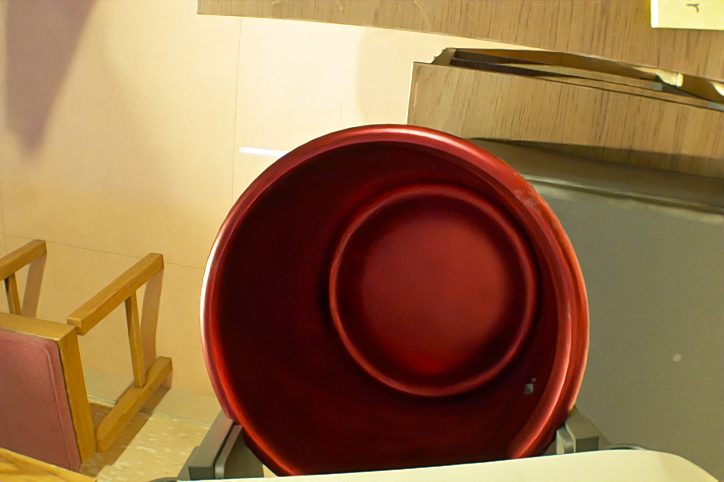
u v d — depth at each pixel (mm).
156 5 1194
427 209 212
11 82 1298
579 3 392
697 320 435
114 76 1256
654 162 550
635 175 499
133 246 1376
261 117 1236
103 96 1274
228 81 1223
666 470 84
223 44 1200
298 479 93
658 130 540
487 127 566
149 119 1274
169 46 1217
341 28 1156
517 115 558
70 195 1363
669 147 543
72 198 1364
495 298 207
